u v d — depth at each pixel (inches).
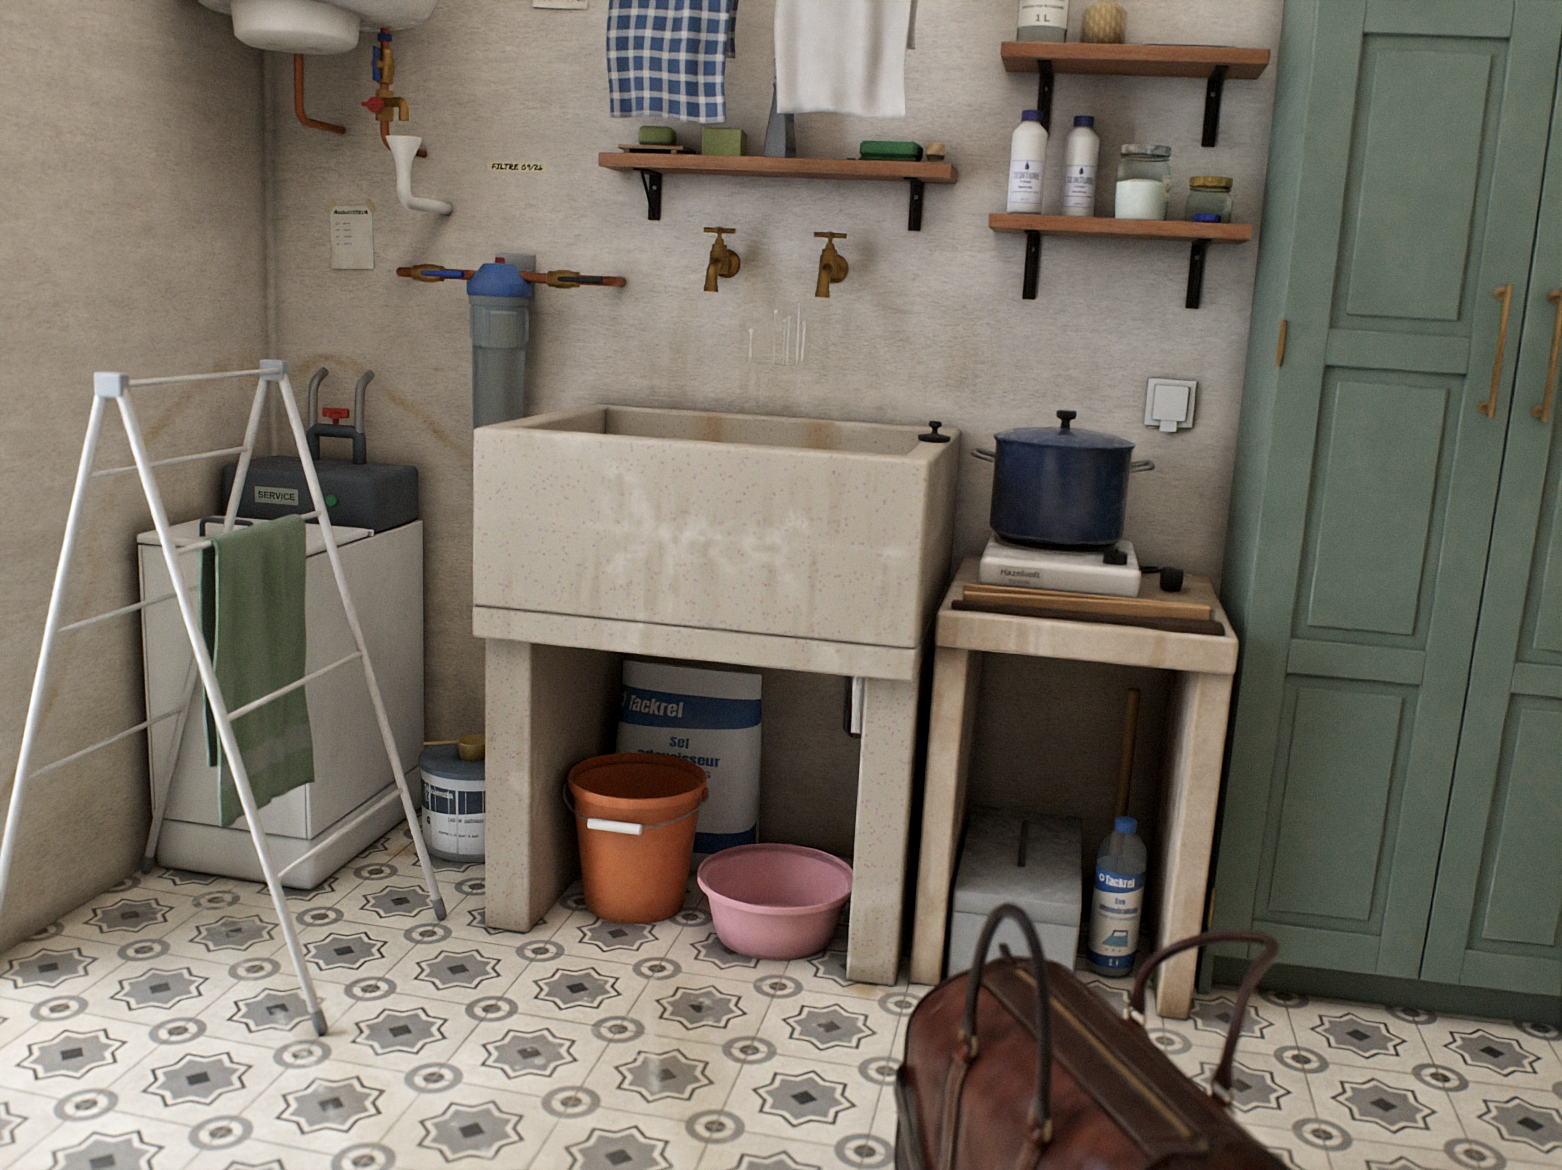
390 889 98.04
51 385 85.61
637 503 82.81
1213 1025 84.87
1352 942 85.19
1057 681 101.79
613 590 84.22
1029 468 88.64
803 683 105.80
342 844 100.44
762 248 99.90
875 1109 74.45
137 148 91.26
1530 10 73.13
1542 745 80.66
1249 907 86.09
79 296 87.29
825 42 85.73
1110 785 102.52
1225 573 95.53
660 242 101.32
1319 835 84.41
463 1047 78.36
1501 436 77.72
